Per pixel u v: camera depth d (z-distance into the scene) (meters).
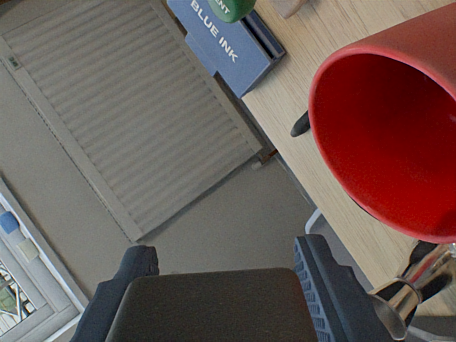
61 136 1.814
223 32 0.460
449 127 0.328
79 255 1.828
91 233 1.856
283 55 0.441
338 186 0.492
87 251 1.839
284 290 0.093
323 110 0.300
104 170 1.846
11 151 1.821
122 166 1.865
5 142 1.820
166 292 0.095
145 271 0.191
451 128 0.328
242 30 0.438
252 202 2.088
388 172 0.315
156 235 1.932
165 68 1.997
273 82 0.479
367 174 0.314
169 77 1.995
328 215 0.531
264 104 0.509
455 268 0.414
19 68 1.812
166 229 1.950
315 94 0.289
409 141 0.324
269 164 2.148
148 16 2.016
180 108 1.990
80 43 1.908
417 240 0.434
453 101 0.334
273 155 2.162
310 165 0.507
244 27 0.435
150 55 1.987
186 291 0.095
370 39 0.247
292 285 0.095
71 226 1.838
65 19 1.908
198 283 0.098
